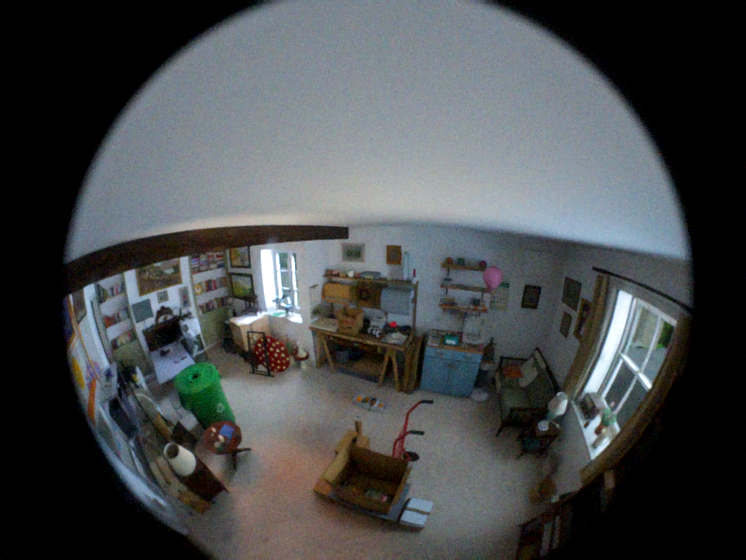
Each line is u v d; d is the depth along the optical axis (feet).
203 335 11.487
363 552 2.088
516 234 7.312
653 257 1.204
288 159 1.162
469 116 0.606
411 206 3.590
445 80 0.391
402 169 1.536
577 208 1.398
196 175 0.919
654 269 1.239
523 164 0.952
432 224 7.688
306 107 0.576
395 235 10.251
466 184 1.772
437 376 9.286
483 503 3.399
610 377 3.279
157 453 2.000
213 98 0.290
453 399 9.113
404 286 10.760
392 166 1.470
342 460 3.806
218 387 5.967
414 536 2.663
